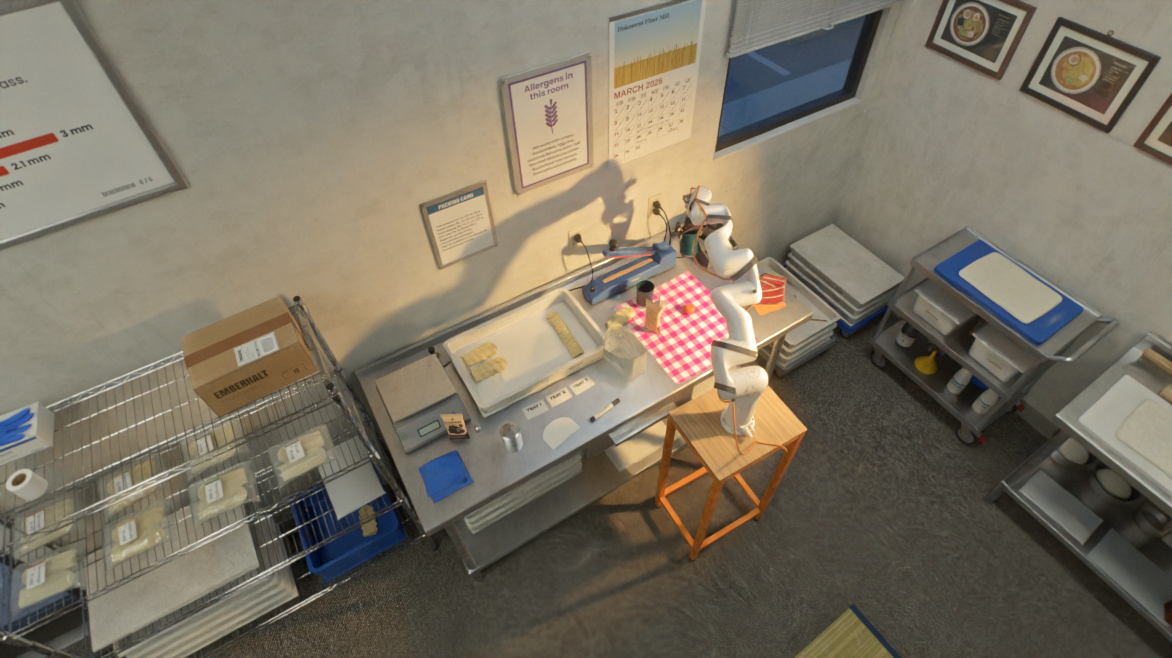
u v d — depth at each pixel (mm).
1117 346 2616
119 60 1313
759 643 2484
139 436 1997
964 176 2928
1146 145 2208
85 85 1303
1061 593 2586
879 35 2825
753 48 2345
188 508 2261
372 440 2496
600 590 2634
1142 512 2535
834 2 2439
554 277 2664
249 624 2538
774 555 2727
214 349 1667
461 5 1663
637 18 2006
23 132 1291
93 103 1333
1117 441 2204
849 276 3434
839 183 3535
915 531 2789
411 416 2162
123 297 1665
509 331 2501
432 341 2449
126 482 1907
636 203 2640
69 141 1353
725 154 2750
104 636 1955
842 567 2686
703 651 2467
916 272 3423
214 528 2211
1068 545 2548
